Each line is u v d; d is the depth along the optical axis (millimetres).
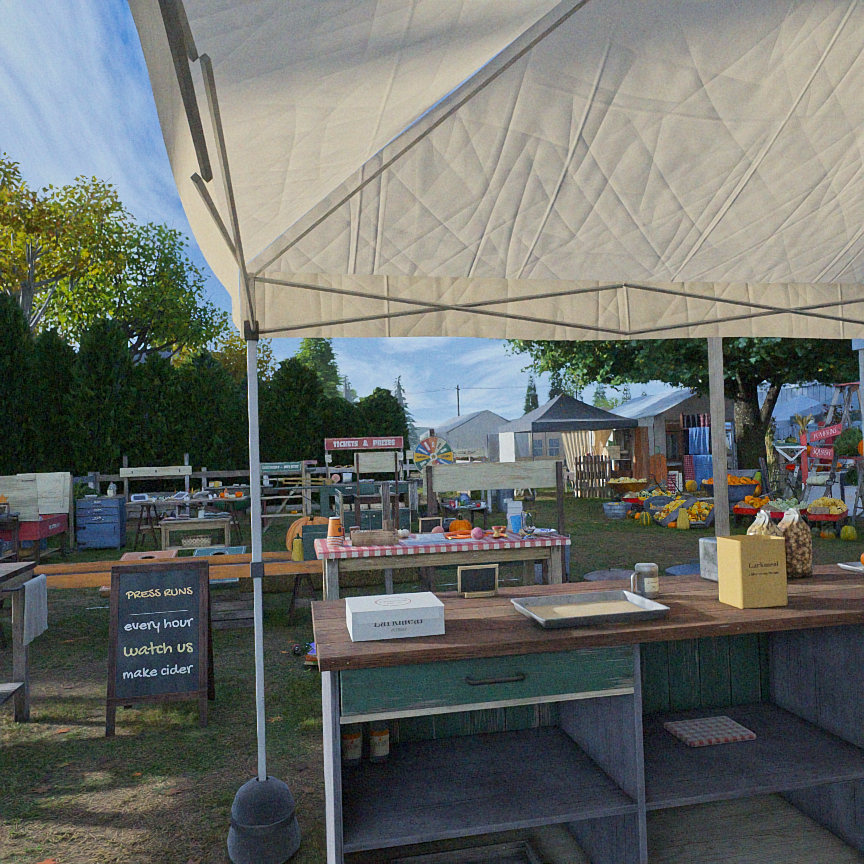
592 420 19092
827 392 26846
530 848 2240
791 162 2398
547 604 2210
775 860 2219
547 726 2476
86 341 16936
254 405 2538
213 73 1272
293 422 17536
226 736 3571
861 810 2237
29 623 3620
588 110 2128
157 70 947
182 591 3868
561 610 2131
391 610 1889
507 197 2399
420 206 2409
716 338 5675
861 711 2227
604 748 2125
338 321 2622
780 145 2320
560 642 1853
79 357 16925
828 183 2520
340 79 1493
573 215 2486
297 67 1373
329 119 1667
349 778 2127
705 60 2016
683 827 2425
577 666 1887
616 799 1953
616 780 2050
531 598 2205
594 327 2802
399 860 2202
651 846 2317
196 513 16020
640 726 1930
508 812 1901
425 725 2400
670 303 2921
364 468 9493
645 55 1995
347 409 18429
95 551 10875
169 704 4012
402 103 1820
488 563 6775
